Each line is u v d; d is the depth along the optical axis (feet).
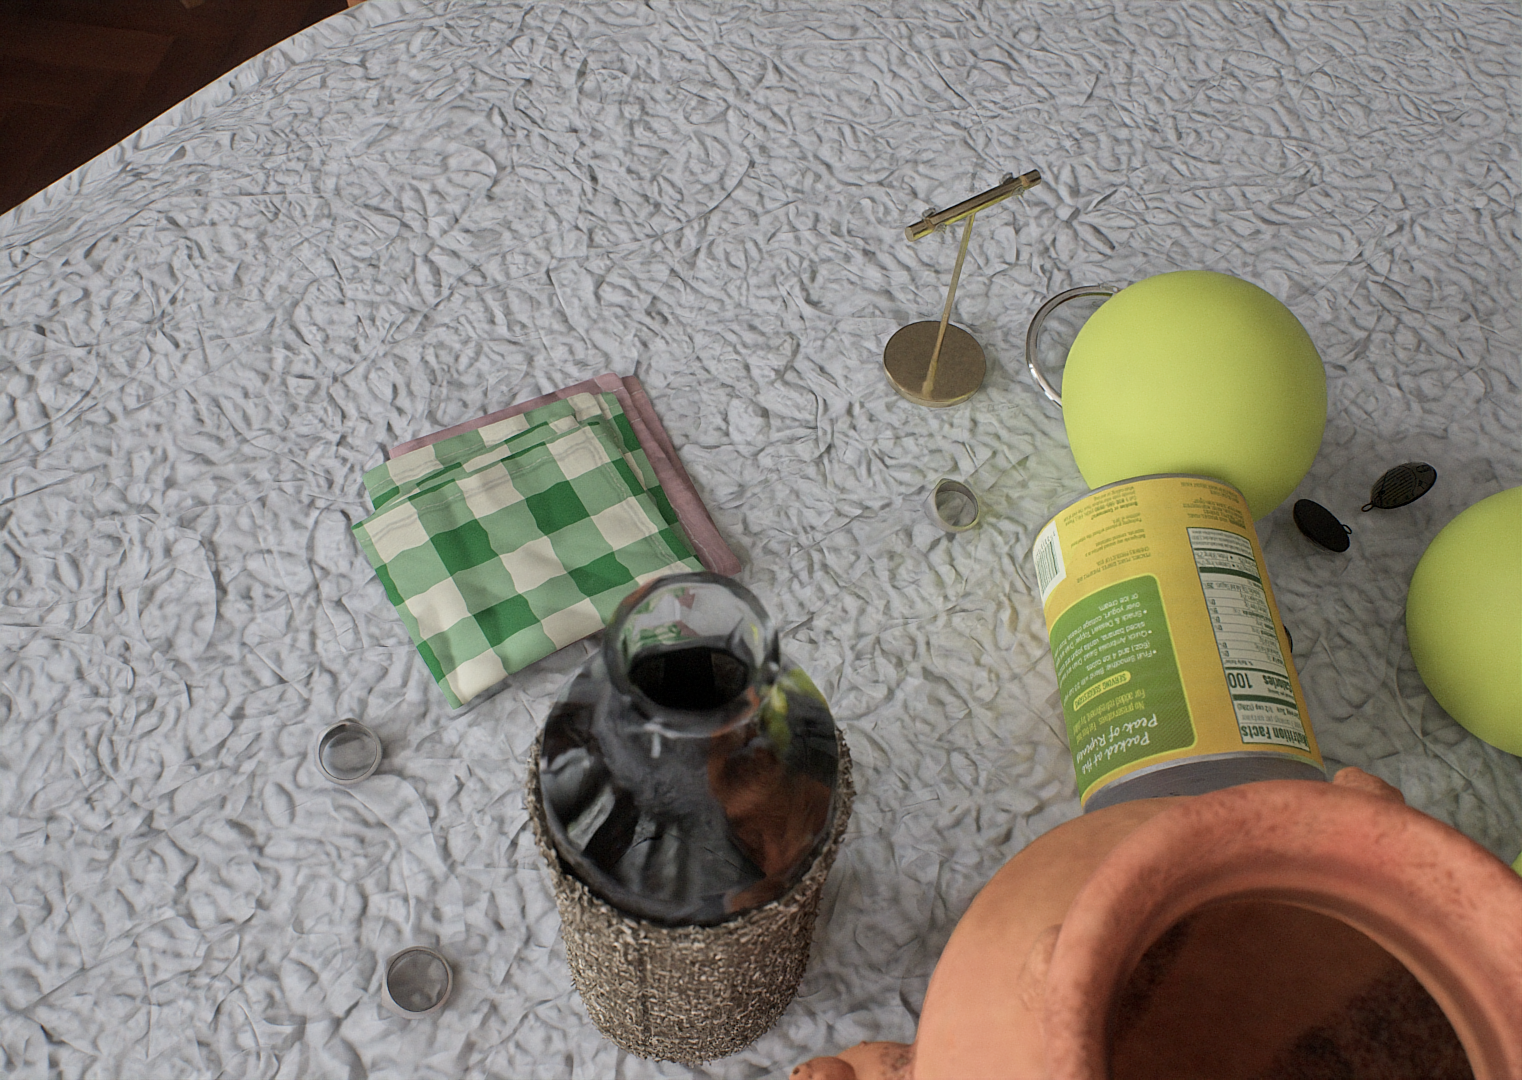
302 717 1.575
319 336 1.856
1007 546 1.737
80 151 5.341
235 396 1.799
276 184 1.991
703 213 2.005
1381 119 2.181
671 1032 1.286
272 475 1.740
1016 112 2.147
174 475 1.733
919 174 2.068
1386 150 2.144
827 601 1.684
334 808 1.521
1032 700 1.627
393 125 2.059
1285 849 0.885
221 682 1.593
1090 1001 0.806
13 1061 1.370
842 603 1.683
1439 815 1.577
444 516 1.688
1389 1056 1.075
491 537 1.676
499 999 1.425
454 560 1.657
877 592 1.693
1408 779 1.598
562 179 2.022
